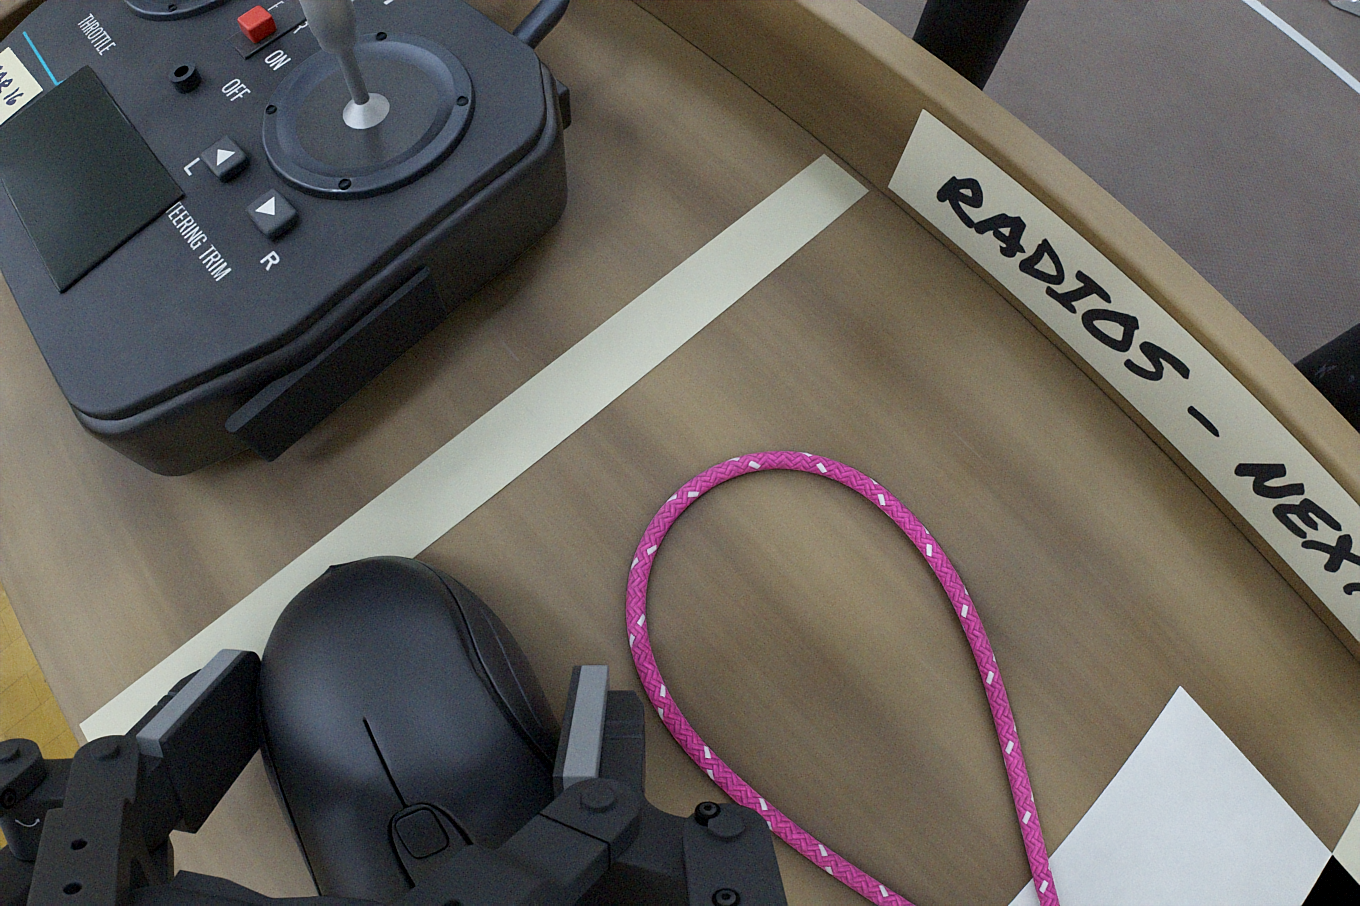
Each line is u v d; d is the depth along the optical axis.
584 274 0.216
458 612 0.154
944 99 0.183
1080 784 0.152
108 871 0.081
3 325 0.217
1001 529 0.180
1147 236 0.164
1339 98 0.453
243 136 0.186
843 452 0.191
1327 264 0.390
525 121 0.183
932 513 0.183
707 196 0.226
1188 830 0.143
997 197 0.186
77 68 0.203
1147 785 0.149
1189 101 0.449
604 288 0.214
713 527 0.185
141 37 0.207
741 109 0.240
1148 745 0.153
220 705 0.139
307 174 0.176
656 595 0.178
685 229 0.221
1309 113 0.446
